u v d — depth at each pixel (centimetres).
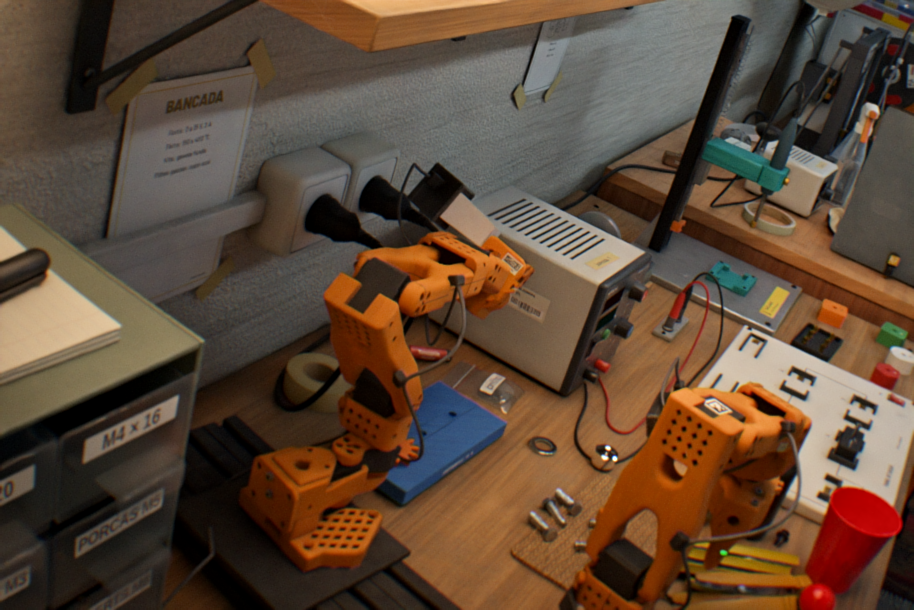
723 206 176.3
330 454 75.0
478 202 121.5
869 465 114.8
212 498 75.3
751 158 152.3
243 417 93.3
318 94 96.1
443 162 126.3
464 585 81.3
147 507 48.0
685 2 194.0
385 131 110.4
